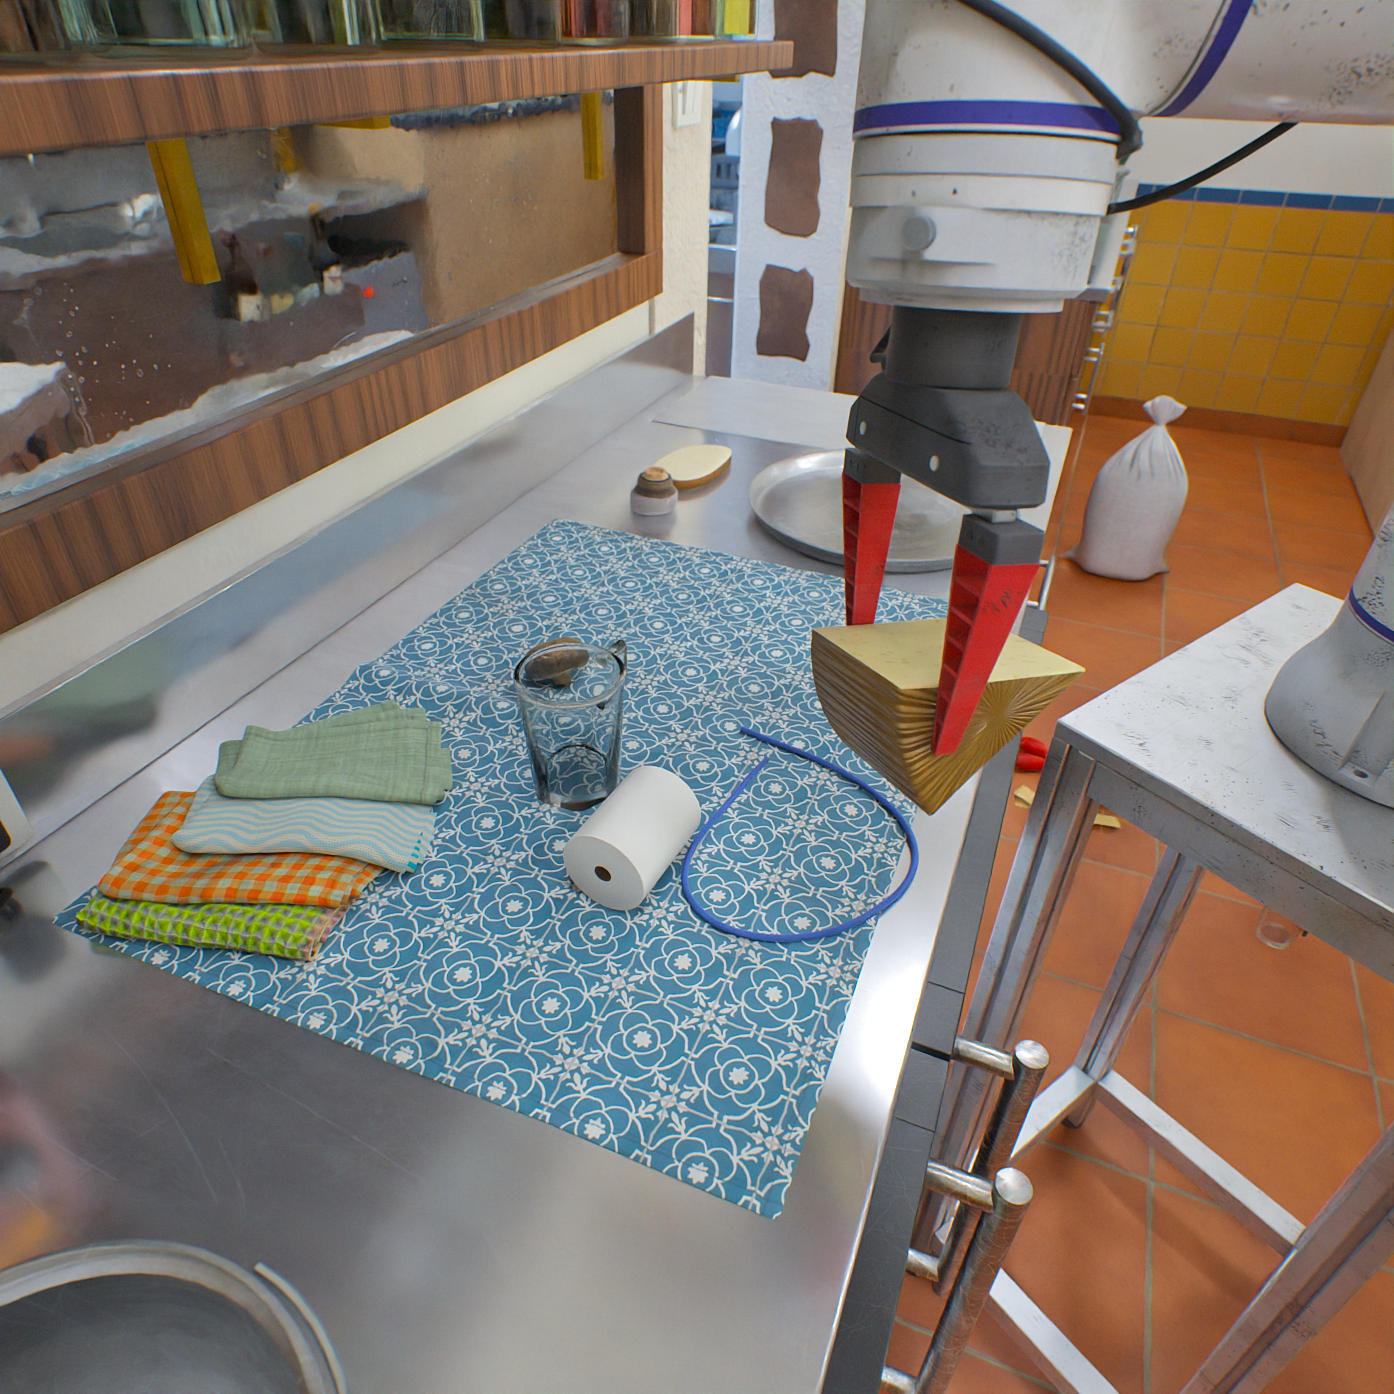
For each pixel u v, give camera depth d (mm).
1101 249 2498
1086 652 2579
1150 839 1991
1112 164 340
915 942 614
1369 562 688
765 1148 500
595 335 1272
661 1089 527
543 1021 561
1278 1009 1653
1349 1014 1647
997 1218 564
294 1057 541
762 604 964
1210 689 802
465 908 631
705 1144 502
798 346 2409
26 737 648
